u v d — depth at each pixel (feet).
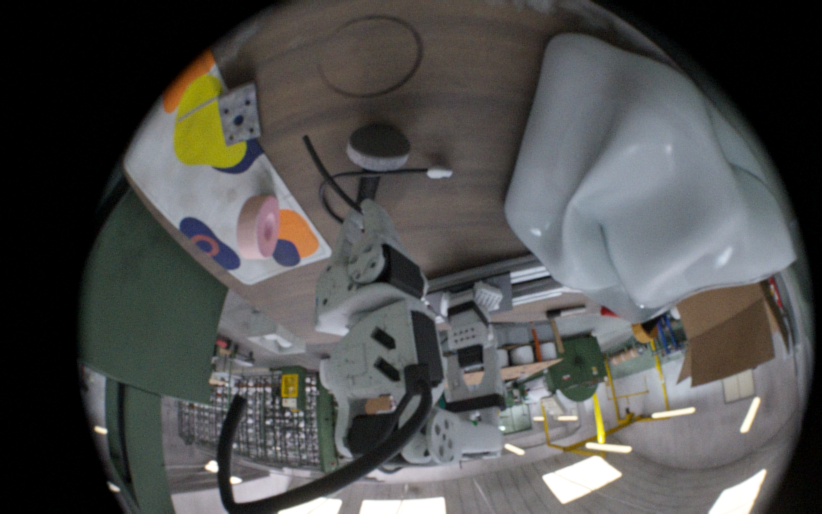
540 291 1.331
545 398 12.895
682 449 11.835
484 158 0.580
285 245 0.770
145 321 0.473
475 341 0.923
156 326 0.580
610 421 25.015
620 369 23.565
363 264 0.310
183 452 13.250
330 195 0.622
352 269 0.321
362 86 0.302
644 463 16.346
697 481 7.392
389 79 0.300
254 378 14.492
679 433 12.823
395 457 0.288
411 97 0.364
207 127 0.169
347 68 0.237
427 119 0.437
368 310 0.353
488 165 0.607
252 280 0.904
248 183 0.441
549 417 44.227
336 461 14.119
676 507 6.704
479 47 0.222
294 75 0.195
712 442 8.113
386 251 0.336
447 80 0.323
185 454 13.510
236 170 0.373
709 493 4.672
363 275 0.314
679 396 13.715
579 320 11.144
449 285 1.183
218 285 1.262
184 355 0.850
